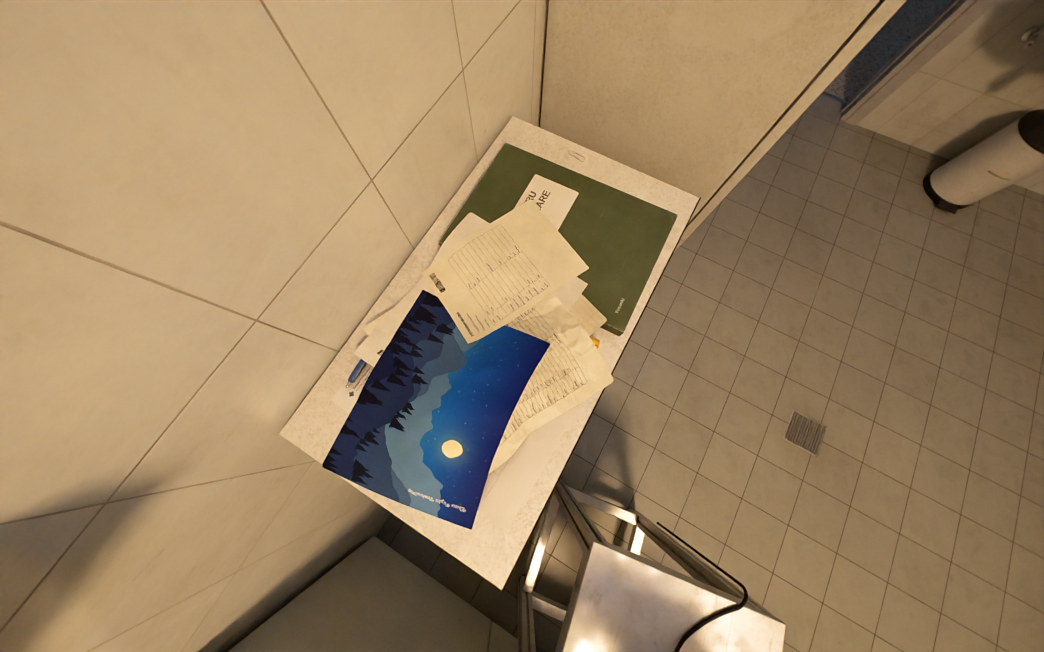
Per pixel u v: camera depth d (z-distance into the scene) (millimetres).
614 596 609
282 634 701
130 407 266
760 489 1364
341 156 324
